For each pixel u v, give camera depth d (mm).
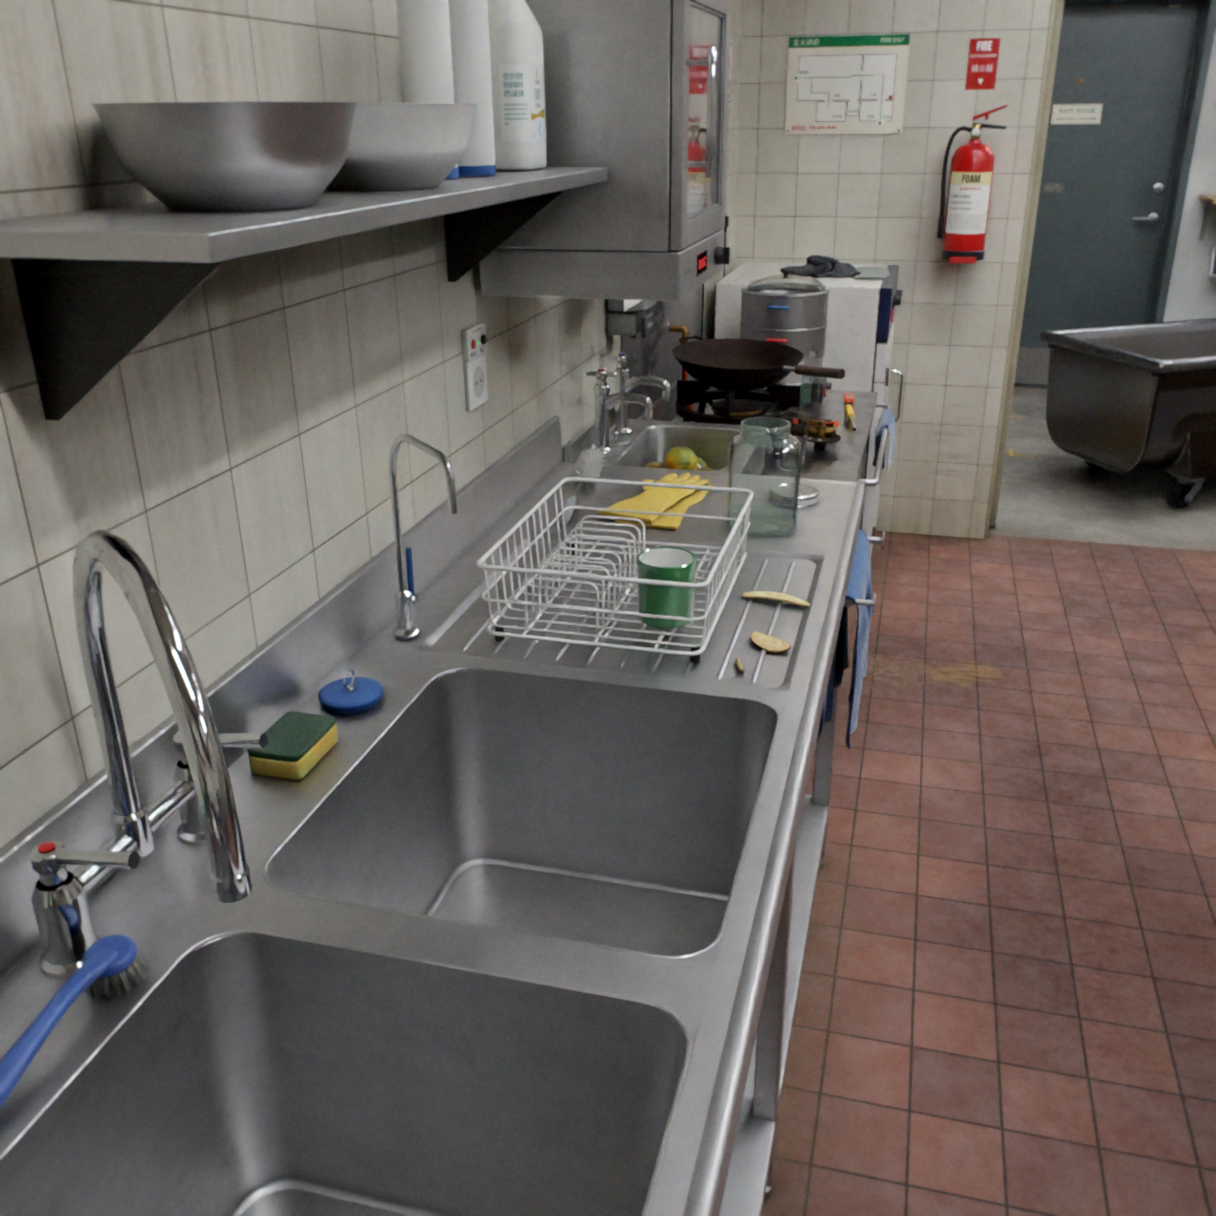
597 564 1876
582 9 1676
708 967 979
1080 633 3728
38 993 958
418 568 1743
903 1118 1940
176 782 1126
